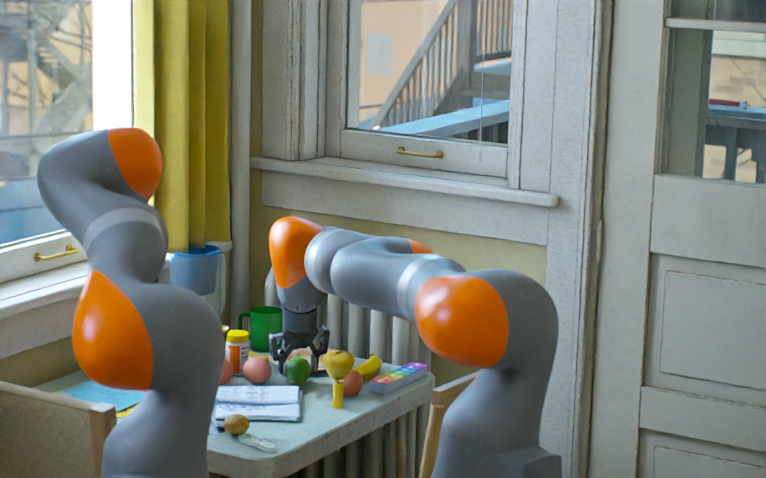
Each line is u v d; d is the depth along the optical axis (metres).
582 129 3.774
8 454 3.117
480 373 2.887
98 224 2.772
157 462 2.630
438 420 3.240
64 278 3.762
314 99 4.217
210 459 3.265
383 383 3.628
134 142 2.911
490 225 3.942
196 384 2.642
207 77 3.945
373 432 4.006
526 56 3.816
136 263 2.703
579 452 3.935
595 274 3.841
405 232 4.089
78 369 3.819
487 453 2.791
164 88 3.814
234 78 4.135
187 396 2.644
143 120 3.835
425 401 3.737
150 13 3.770
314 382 3.706
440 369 4.104
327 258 3.303
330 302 4.006
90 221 2.788
